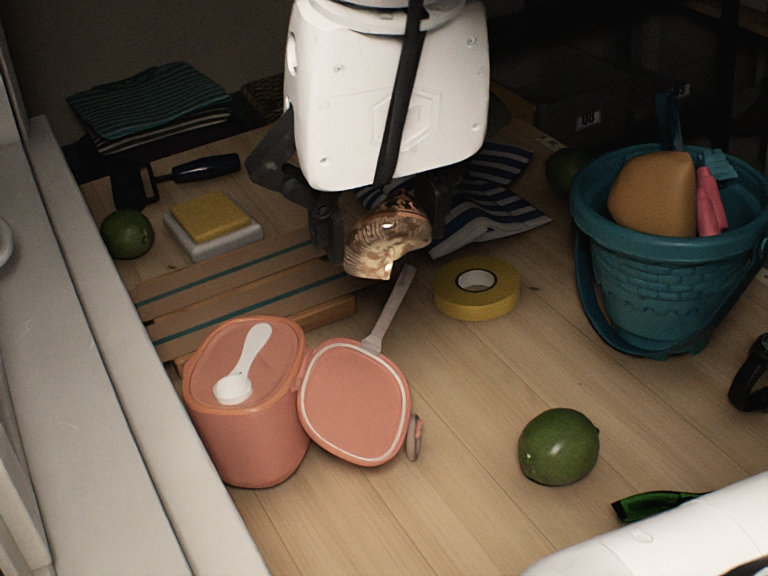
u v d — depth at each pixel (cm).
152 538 50.0
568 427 71.6
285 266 101.9
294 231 108.1
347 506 74.8
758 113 248.4
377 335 81.6
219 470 75.0
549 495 73.5
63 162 95.9
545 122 209.7
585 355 87.8
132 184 118.9
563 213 110.0
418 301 97.9
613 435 78.4
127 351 66.6
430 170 52.1
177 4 187.1
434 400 84.7
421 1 37.6
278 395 71.5
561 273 99.6
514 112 198.7
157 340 92.6
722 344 86.8
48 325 68.6
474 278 98.9
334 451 70.6
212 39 194.5
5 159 96.1
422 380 87.2
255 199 120.5
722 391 81.3
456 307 93.8
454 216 104.1
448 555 69.5
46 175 93.7
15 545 43.0
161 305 97.9
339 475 77.8
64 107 185.7
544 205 112.0
